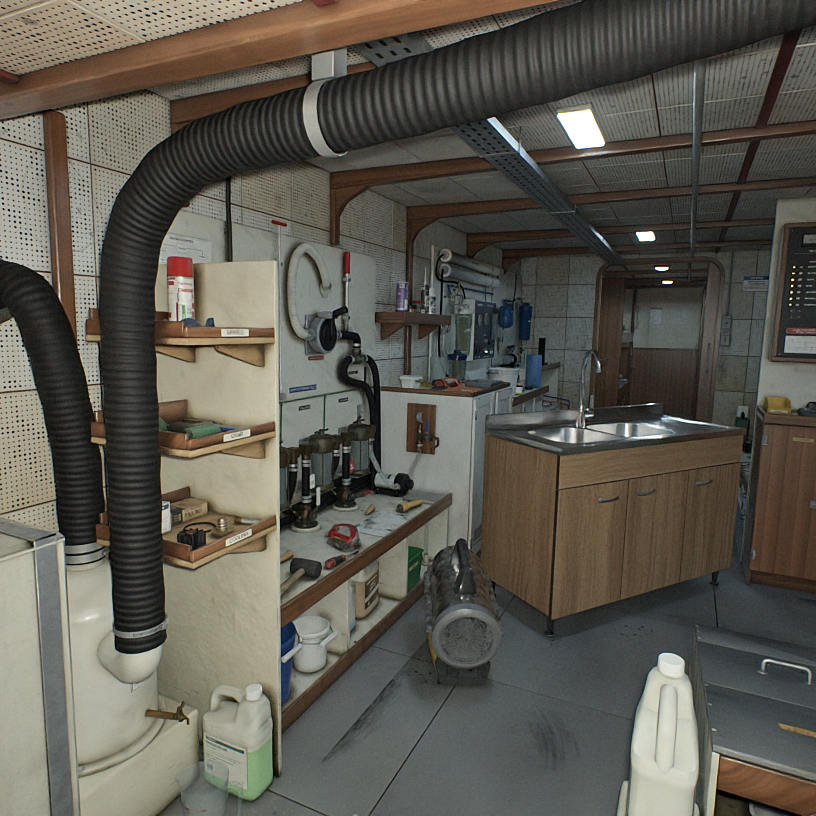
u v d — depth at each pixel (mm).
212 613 1686
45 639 1046
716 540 2864
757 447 3000
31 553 1016
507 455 2575
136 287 1153
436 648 2013
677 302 8959
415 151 2319
